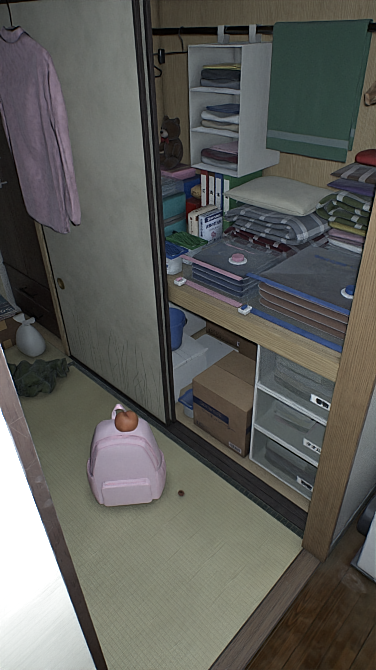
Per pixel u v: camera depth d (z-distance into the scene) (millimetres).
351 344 1145
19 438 400
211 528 1776
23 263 2714
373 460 1626
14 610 492
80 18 1438
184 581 1610
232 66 1619
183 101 2409
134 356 2157
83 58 1509
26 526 454
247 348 2420
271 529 1767
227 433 2056
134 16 1279
